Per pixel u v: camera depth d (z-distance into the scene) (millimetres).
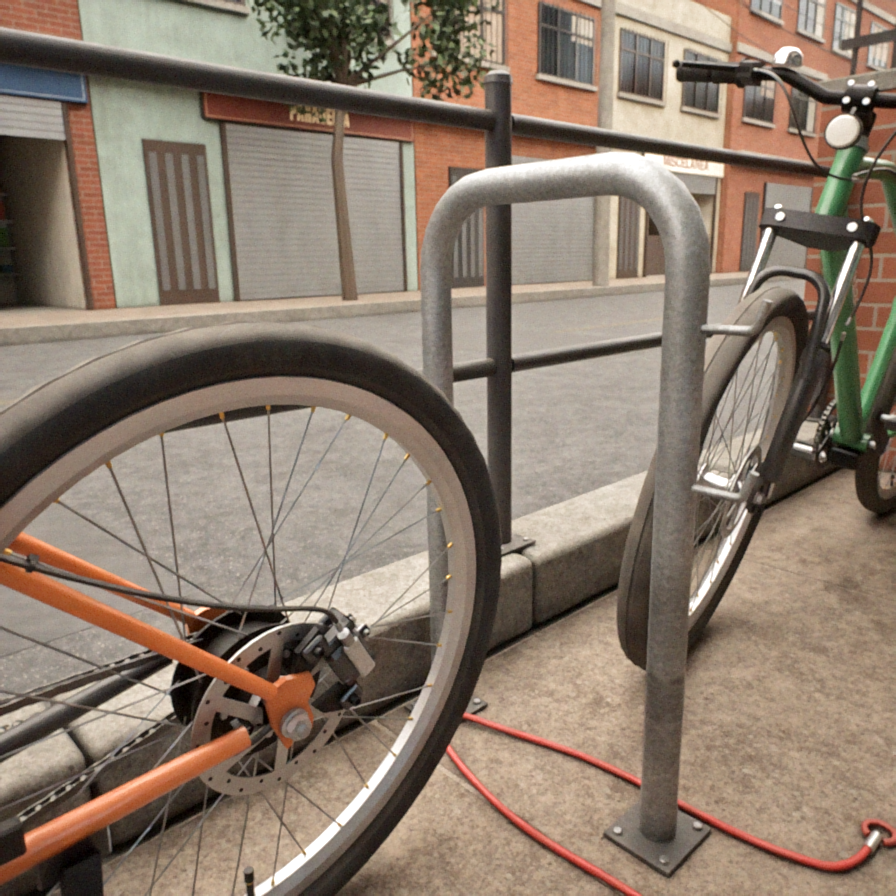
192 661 554
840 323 1400
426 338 1041
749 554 1779
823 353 1165
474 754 1084
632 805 978
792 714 1163
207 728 602
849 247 1169
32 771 843
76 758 870
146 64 870
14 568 463
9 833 483
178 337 543
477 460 790
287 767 677
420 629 1217
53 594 479
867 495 1872
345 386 656
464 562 843
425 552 1436
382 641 1163
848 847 903
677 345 765
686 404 777
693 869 875
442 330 1034
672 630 838
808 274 1166
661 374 792
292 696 629
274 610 572
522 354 1420
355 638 653
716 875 866
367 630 680
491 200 922
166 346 532
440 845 917
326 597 1254
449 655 874
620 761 1063
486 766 1058
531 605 1416
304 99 1020
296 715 629
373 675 1162
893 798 981
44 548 576
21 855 493
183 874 883
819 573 1667
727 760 1061
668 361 776
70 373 509
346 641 642
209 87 932
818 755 1067
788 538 1873
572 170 820
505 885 857
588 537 1519
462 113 1209
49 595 478
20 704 588
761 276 1204
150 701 967
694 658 1328
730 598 1556
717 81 1289
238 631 637
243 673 588
